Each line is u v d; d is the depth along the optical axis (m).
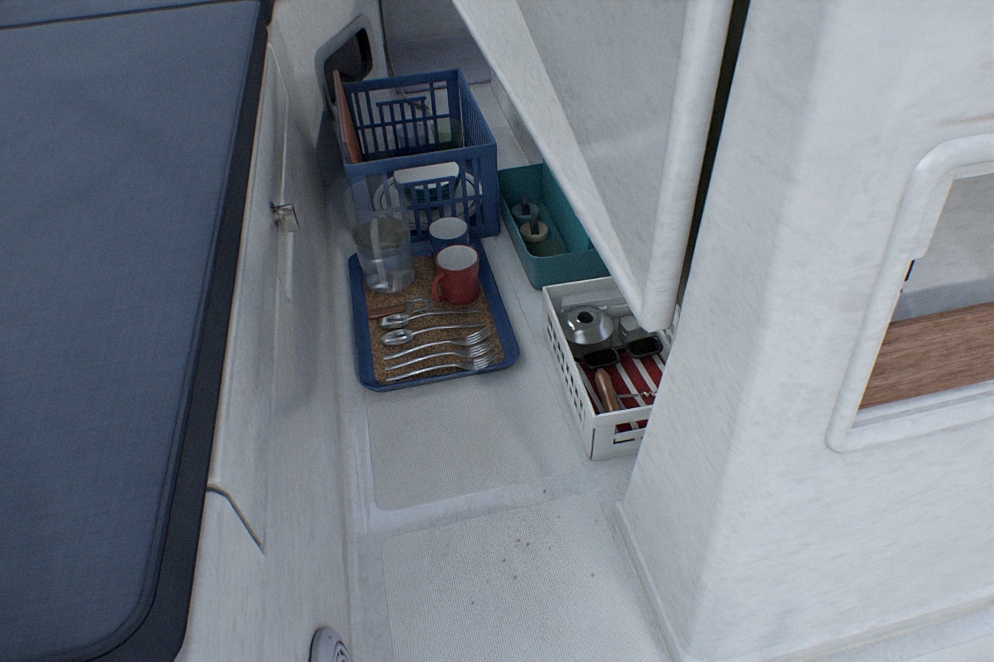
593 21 0.644
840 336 0.479
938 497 0.648
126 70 0.943
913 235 0.428
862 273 0.447
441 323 1.252
